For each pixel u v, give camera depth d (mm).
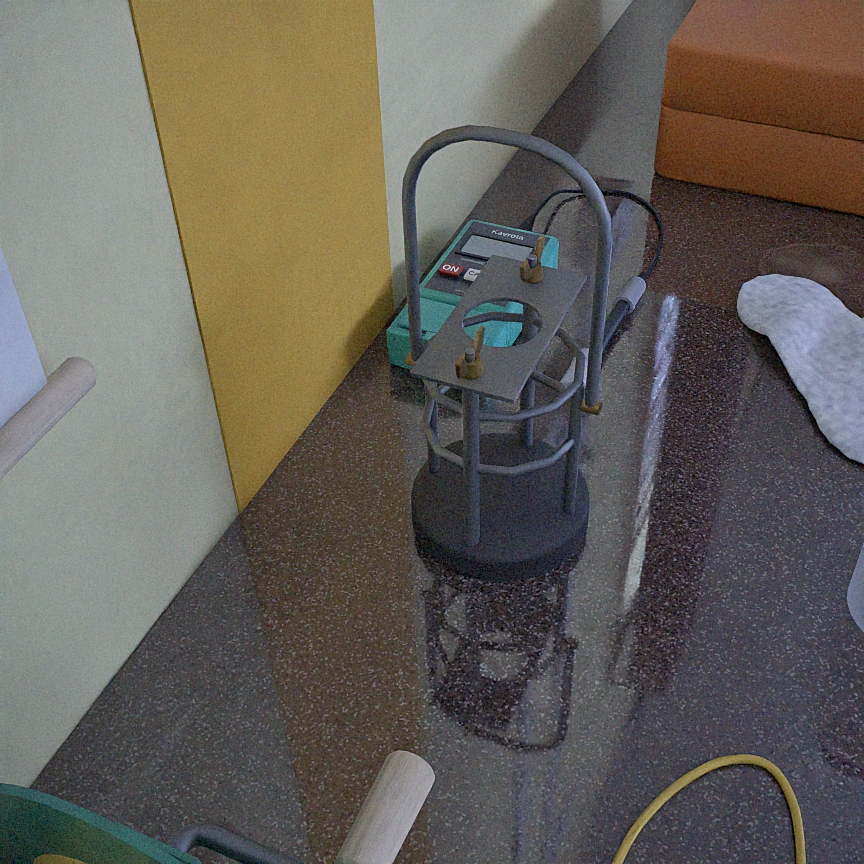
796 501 798
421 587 751
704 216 1064
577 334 941
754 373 899
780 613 727
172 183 625
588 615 730
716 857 611
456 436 856
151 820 635
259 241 729
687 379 896
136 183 599
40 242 543
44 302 557
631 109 1219
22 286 539
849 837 617
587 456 836
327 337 860
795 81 997
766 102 1020
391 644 718
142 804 643
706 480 815
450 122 979
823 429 842
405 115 890
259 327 759
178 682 702
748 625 721
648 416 866
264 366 779
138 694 696
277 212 741
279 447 834
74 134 545
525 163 1143
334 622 732
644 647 711
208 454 744
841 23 1045
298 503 810
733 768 649
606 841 619
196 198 651
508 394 634
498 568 744
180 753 666
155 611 734
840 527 779
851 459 826
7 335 509
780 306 940
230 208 687
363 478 826
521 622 728
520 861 612
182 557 748
